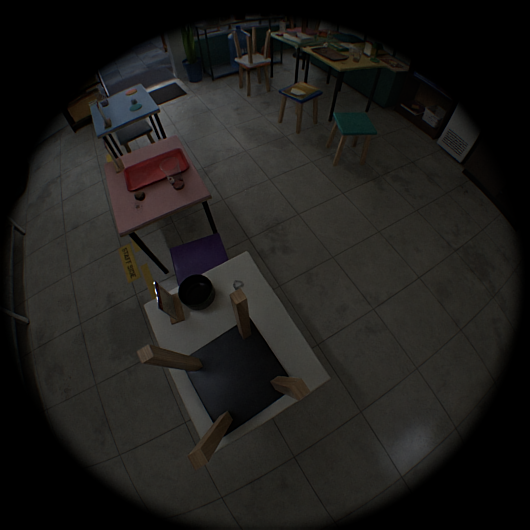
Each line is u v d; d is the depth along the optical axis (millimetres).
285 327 793
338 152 1700
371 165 1808
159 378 1191
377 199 1656
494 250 1463
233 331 766
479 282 1365
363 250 1481
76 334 1293
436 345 1218
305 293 1370
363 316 1304
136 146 1999
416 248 1479
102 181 1825
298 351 760
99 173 1871
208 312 822
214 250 1160
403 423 1065
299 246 1504
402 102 2098
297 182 1738
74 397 1143
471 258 1440
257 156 1871
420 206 1627
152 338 1281
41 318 1337
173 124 2117
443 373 1154
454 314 1287
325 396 1139
